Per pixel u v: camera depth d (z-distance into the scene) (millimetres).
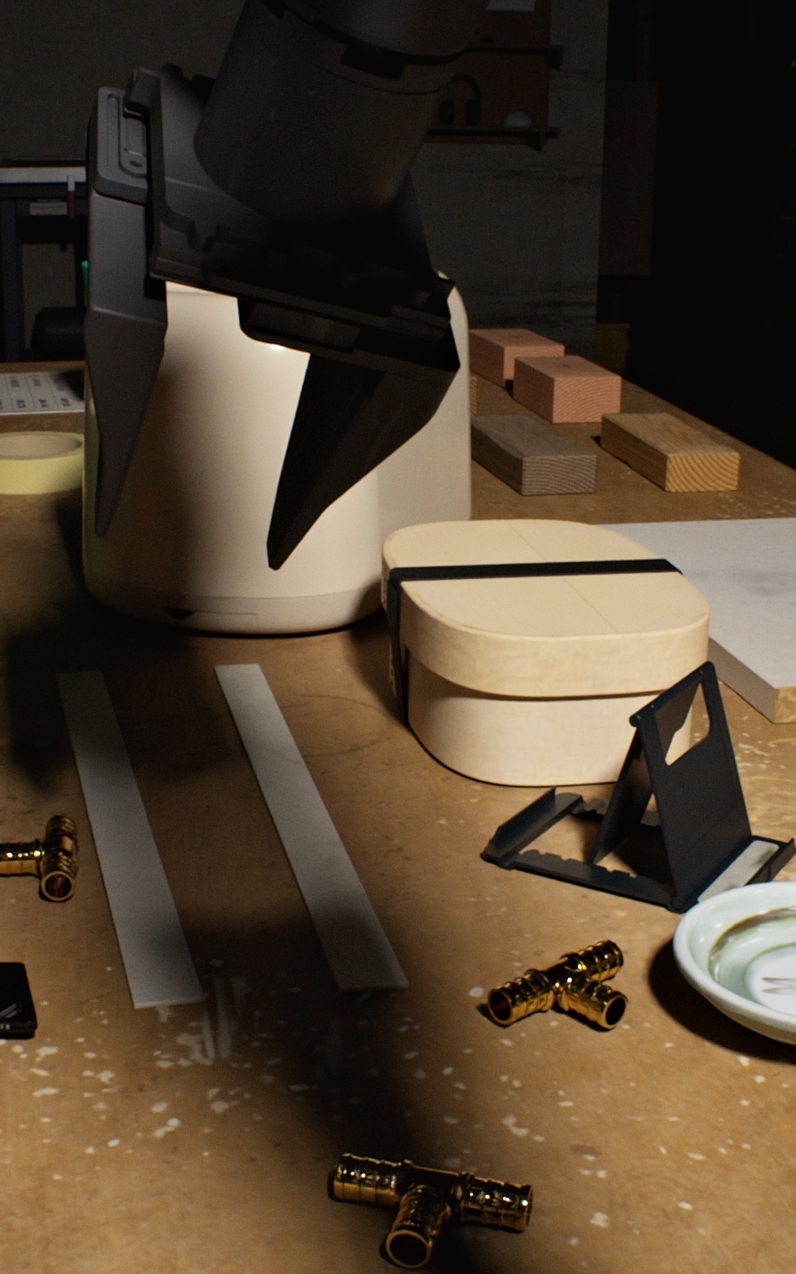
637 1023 524
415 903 600
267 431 839
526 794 695
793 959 545
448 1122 471
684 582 753
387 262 451
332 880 612
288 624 868
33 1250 412
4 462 1172
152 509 861
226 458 843
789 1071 497
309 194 438
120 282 440
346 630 898
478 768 702
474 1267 410
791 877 624
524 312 6638
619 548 807
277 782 697
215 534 853
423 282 452
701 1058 504
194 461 846
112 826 652
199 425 841
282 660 850
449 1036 515
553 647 676
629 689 687
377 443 474
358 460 478
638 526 1049
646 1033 518
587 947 546
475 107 6222
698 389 6860
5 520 1109
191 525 855
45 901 594
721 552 994
